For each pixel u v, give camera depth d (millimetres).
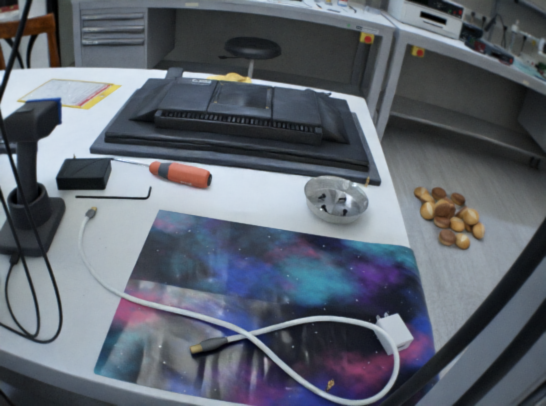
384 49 1875
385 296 501
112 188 620
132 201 599
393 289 510
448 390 273
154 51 2174
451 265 1783
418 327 461
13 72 1050
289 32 2572
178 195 621
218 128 700
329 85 2620
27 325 408
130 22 1933
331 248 562
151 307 455
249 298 479
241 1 1805
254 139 704
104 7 1868
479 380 66
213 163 692
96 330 421
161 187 633
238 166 693
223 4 1831
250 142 694
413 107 2550
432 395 299
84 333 415
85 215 552
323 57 2662
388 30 1801
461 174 2501
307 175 695
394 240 591
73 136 739
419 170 2447
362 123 904
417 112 2487
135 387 376
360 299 495
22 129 450
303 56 2679
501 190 2430
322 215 590
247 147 690
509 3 2055
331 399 381
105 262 500
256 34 2611
